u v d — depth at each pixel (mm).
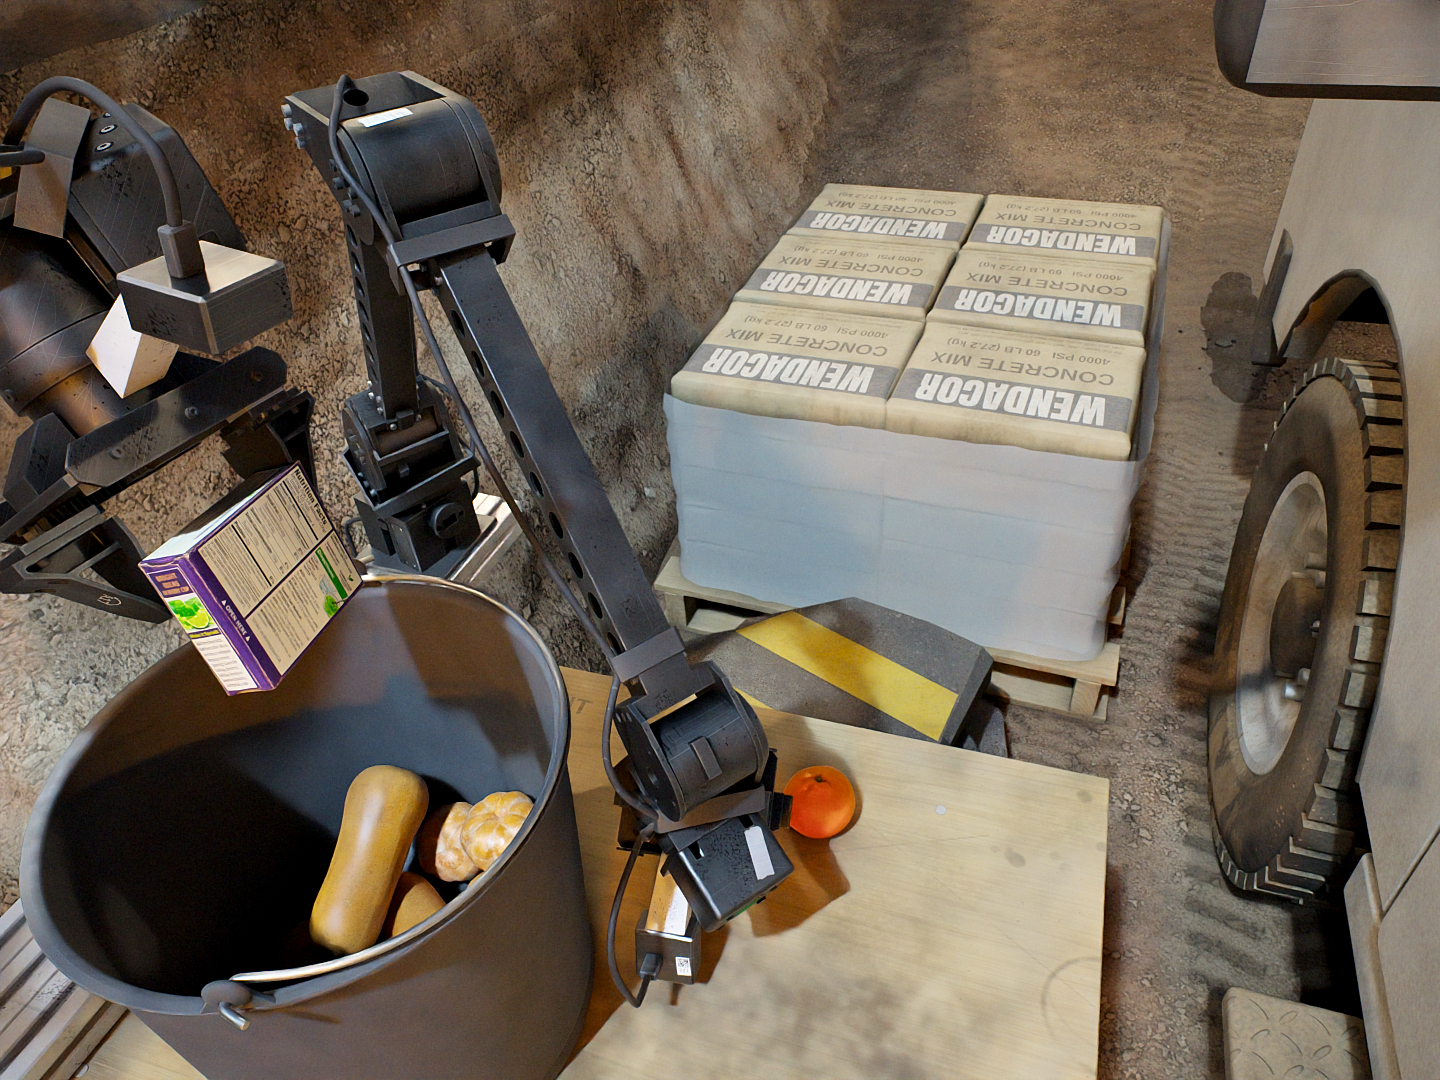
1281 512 1628
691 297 2843
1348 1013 1462
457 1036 552
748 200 3310
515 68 2222
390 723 746
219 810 691
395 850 716
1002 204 2355
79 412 417
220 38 1492
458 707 732
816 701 1589
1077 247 2144
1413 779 924
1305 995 1486
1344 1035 1054
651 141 2788
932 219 2311
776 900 774
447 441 965
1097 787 836
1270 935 1560
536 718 674
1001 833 807
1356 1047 1044
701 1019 706
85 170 397
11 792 1299
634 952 748
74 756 578
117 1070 704
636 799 607
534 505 2039
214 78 1482
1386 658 1032
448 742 758
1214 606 2127
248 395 448
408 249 576
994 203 2362
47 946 484
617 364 2441
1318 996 1484
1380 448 1210
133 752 620
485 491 1953
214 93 1496
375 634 696
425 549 1028
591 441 2265
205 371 470
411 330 916
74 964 476
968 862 789
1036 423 1630
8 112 1216
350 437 957
